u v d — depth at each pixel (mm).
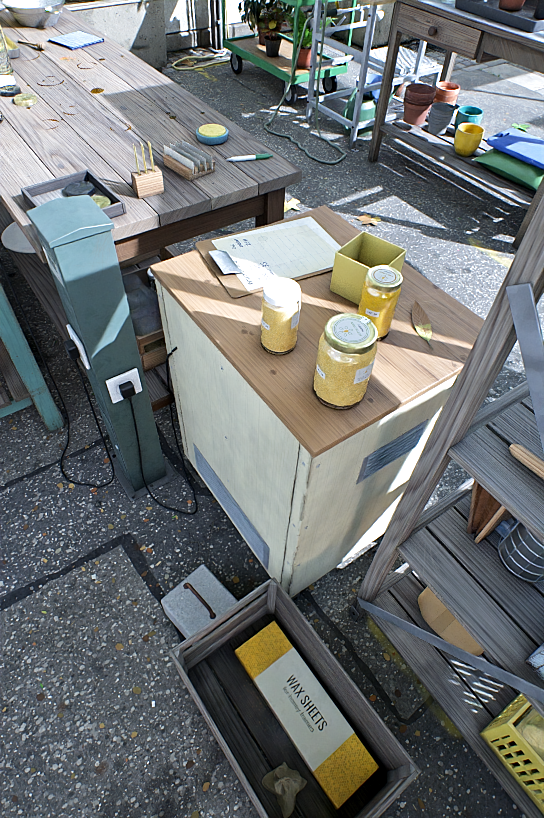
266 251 1188
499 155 2665
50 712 1289
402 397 921
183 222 1295
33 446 1796
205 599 1377
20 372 1593
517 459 771
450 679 1256
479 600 1001
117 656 1375
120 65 1795
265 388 925
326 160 3245
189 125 1500
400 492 1346
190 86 3961
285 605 1296
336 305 1079
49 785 1195
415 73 3254
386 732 1087
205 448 1444
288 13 3771
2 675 1338
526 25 2220
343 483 1042
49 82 1676
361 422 882
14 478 1713
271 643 1366
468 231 2768
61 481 1711
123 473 1732
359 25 3356
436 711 1316
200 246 1194
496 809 1193
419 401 983
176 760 1233
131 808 1173
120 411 1391
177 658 1159
